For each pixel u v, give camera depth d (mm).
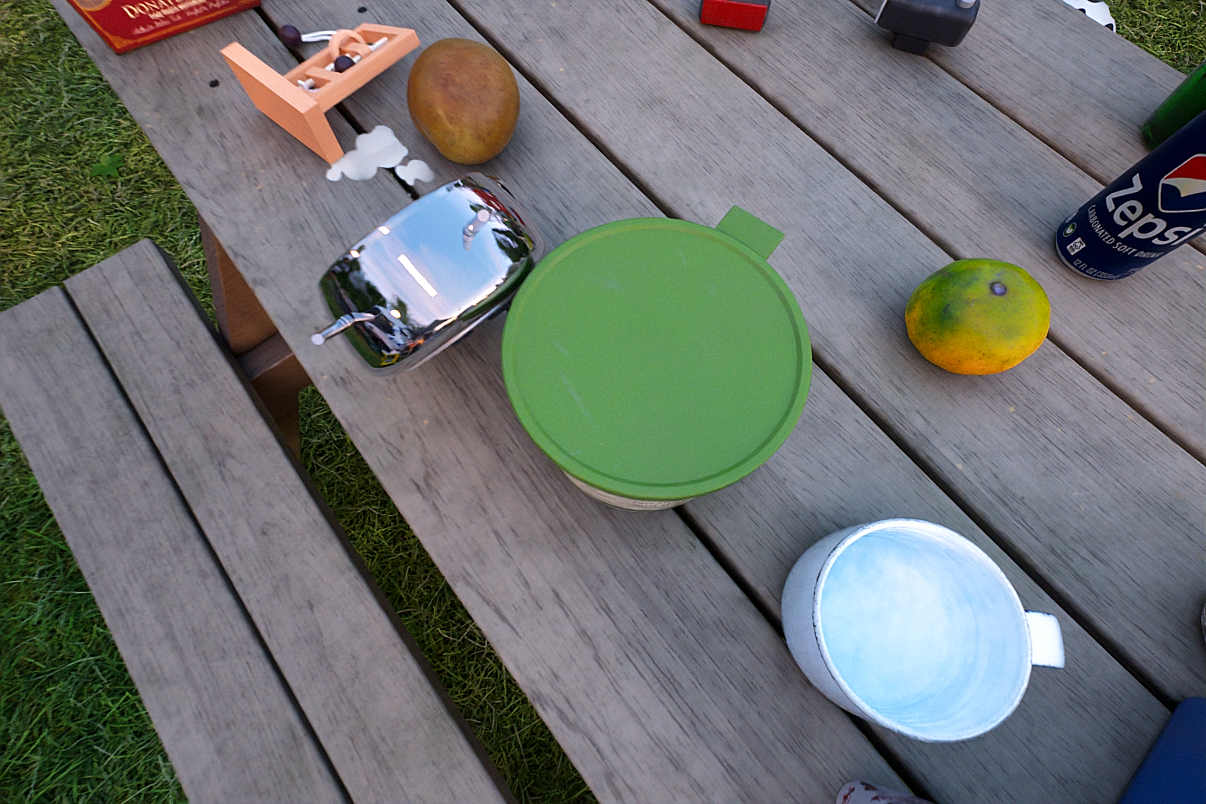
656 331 272
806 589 288
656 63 484
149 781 938
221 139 457
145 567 631
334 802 555
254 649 602
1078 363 399
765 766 309
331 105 420
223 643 604
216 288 683
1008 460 366
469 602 338
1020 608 274
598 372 264
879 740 321
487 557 347
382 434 373
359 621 612
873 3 509
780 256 418
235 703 585
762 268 282
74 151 1381
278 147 454
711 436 254
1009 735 314
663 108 467
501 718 968
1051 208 434
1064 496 358
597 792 305
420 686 590
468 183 277
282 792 558
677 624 334
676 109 467
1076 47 490
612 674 324
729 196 437
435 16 504
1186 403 380
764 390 261
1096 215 382
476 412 378
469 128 394
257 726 578
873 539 338
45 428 686
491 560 346
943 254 419
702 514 355
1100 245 385
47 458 673
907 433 373
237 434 683
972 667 297
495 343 395
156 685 591
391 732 576
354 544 1060
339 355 392
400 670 595
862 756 310
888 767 310
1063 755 311
